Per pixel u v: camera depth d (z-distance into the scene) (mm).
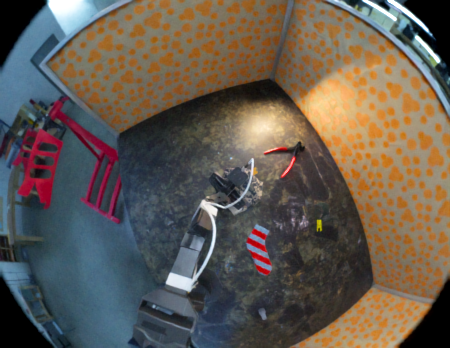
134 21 238
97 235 1274
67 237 1220
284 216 555
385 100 240
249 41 504
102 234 1283
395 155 274
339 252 484
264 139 663
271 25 426
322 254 491
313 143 654
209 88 730
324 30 289
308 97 614
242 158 636
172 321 129
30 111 1058
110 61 329
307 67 505
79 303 827
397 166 274
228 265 501
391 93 204
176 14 284
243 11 339
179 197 590
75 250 1170
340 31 234
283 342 333
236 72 683
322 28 289
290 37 465
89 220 1329
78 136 956
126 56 353
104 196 1432
